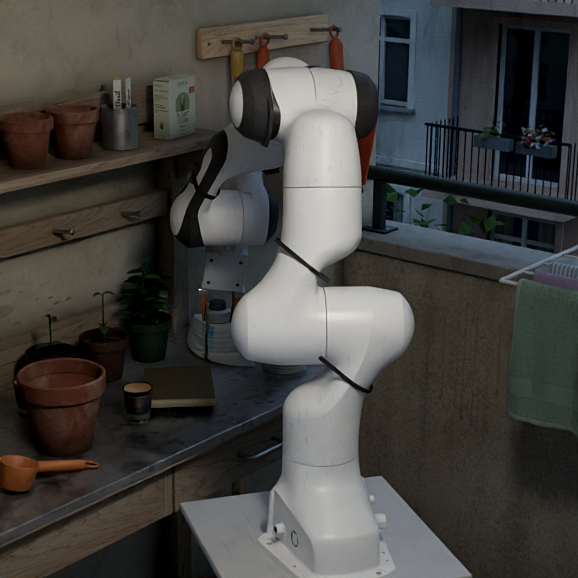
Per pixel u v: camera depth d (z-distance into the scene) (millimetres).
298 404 1886
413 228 3200
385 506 2084
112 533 2092
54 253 2472
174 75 2501
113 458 2116
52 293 2488
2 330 2411
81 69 2433
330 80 1908
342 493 1893
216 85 2727
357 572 1865
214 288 2463
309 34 2904
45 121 2195
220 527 2011
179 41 2617
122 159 2323
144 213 2585
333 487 1895
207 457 2236
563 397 2452
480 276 2944
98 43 2453
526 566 3071
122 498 2093
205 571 3025
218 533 1993
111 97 2459
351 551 1856
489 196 2953
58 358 2183
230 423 2254
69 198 2474
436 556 1934
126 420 2262
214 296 2856
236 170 2119
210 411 2303
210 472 2251
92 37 2438
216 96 2733
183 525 2853
